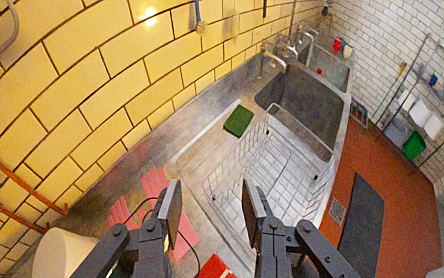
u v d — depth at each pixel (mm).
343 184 1330
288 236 63
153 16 371
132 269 57
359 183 1290
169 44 457
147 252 51
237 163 558
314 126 1077
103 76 336
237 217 472
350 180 1339
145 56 413
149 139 552
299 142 619
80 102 306
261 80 883
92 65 298
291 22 900
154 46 421
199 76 629
